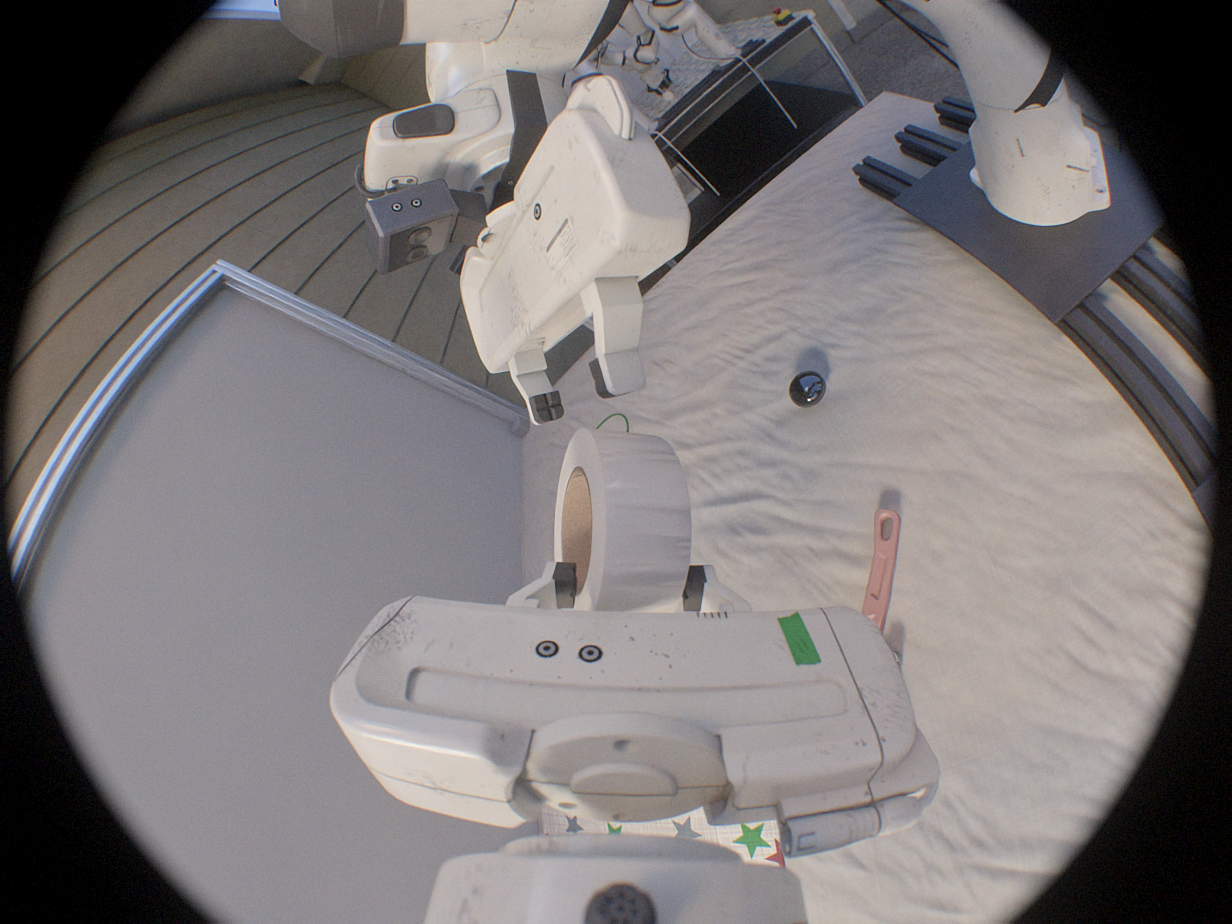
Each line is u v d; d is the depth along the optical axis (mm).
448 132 153
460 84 161
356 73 1671
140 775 203
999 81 159
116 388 359
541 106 166
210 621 390
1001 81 157
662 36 1799
